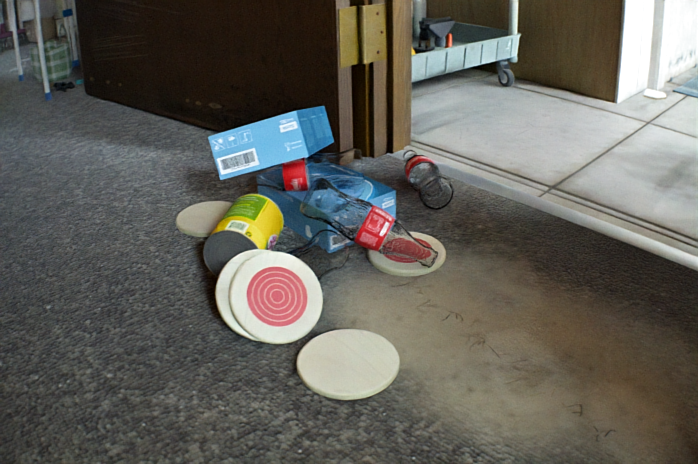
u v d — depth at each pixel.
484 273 0.711
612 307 0.626
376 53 0.985
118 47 1.377
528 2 1.488
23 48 2.671
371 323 0.629
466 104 1.366
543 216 0.841
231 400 0.521
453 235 0.800
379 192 0.802
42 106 1.526
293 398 0.525
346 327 0.624
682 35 1.657
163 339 0.604
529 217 0.840
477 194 0.917
